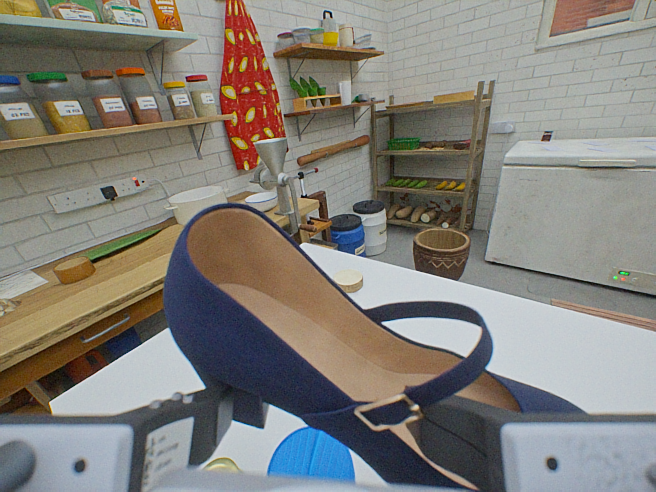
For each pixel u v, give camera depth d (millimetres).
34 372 692
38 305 758
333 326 160
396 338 152
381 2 2305
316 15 1803
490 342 99
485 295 662
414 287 724
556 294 1774
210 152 1452
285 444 285
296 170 1962
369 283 765
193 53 1288
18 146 793
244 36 1372
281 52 1570
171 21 1025
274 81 1662
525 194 1798
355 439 119
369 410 99
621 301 1652
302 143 1951
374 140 2558
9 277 950
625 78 1739
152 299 876
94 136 916
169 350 630
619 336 515
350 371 156
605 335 521
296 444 284
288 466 267
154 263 906
